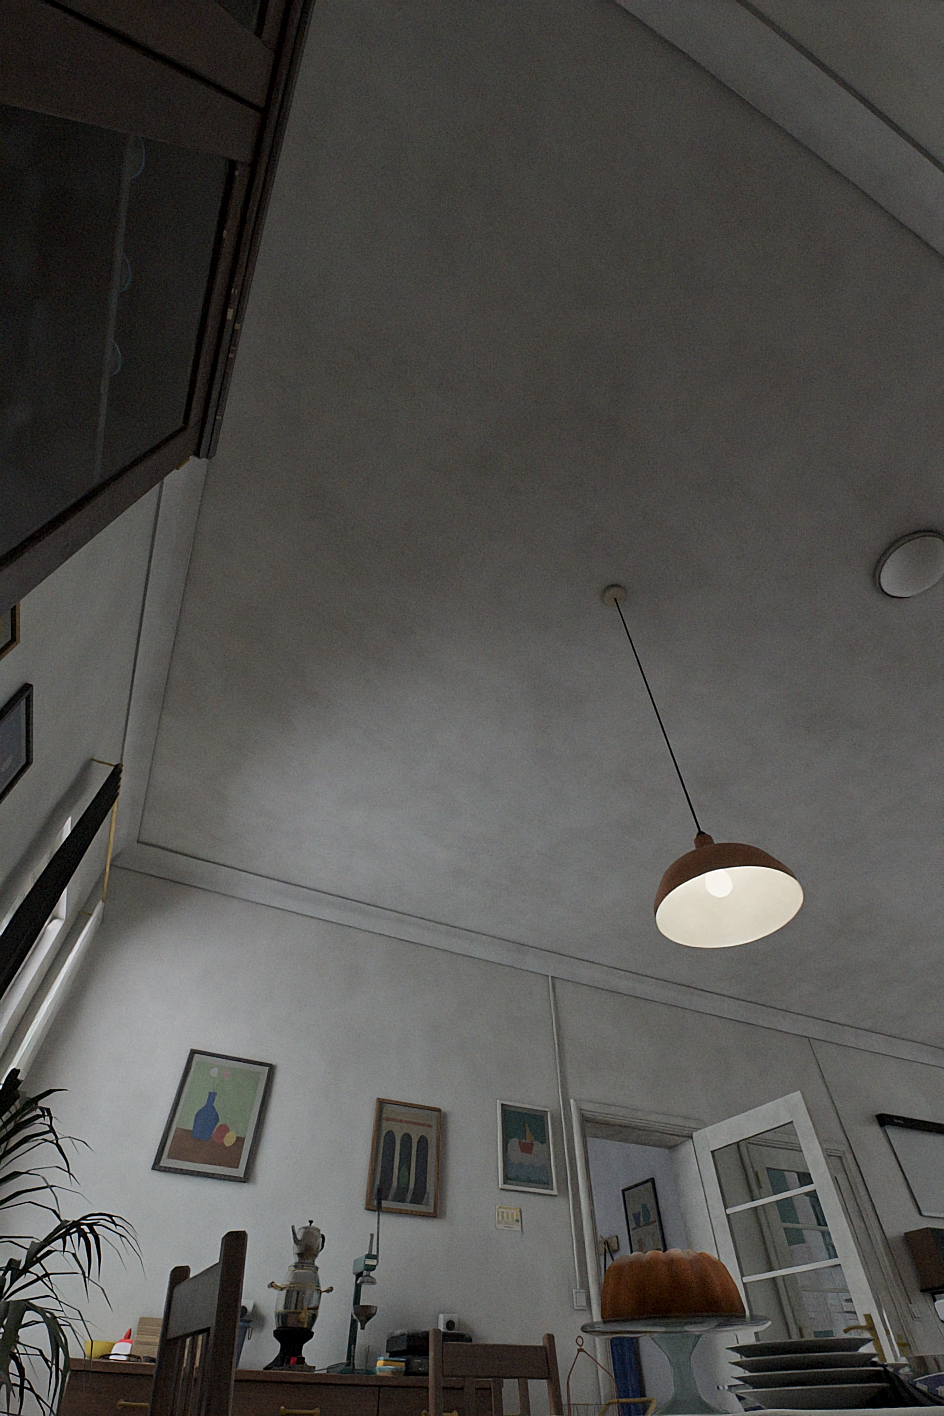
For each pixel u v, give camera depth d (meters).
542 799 3.429
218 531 2.431
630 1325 0.864
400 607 2.651
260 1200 2.816
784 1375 0.624
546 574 2.548
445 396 2.114
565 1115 3.759
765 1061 4.765
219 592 2.606
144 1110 2.867
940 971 4.701
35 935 2.106
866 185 1.717
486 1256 3.045
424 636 2.745
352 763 3.255
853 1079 5.037
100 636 2.150
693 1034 4.649
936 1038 5.514
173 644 2.776
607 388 2.094
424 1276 2.876
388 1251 2.887
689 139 1.674
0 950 1.906
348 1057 3.452
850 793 3.392
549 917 4.193
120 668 2.520
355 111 1.641
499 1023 4.014
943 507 2.347
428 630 2.725
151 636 2.670
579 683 2.910
